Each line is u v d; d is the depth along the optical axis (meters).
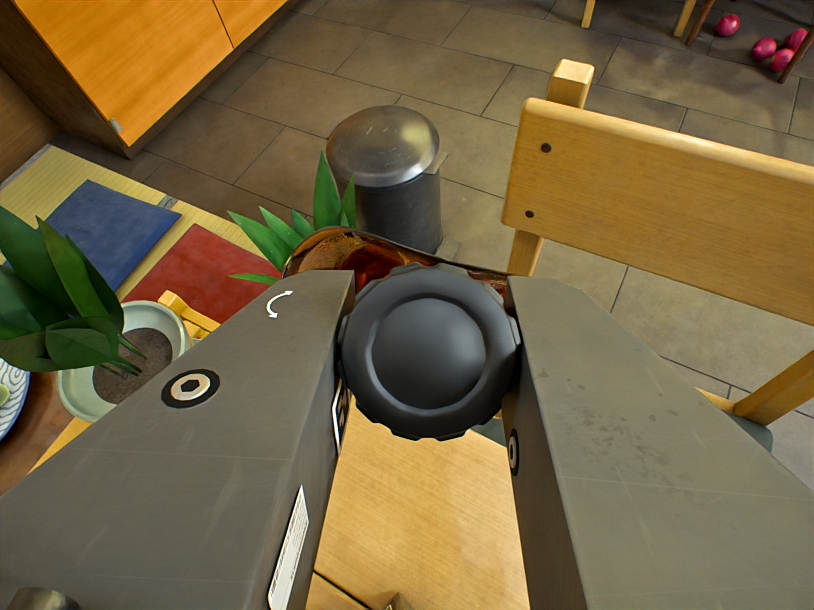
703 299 1.145
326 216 0.845
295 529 0.058
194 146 1.571
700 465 0.057
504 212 0.485
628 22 1.702
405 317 0.077
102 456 0.058
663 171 0.371
